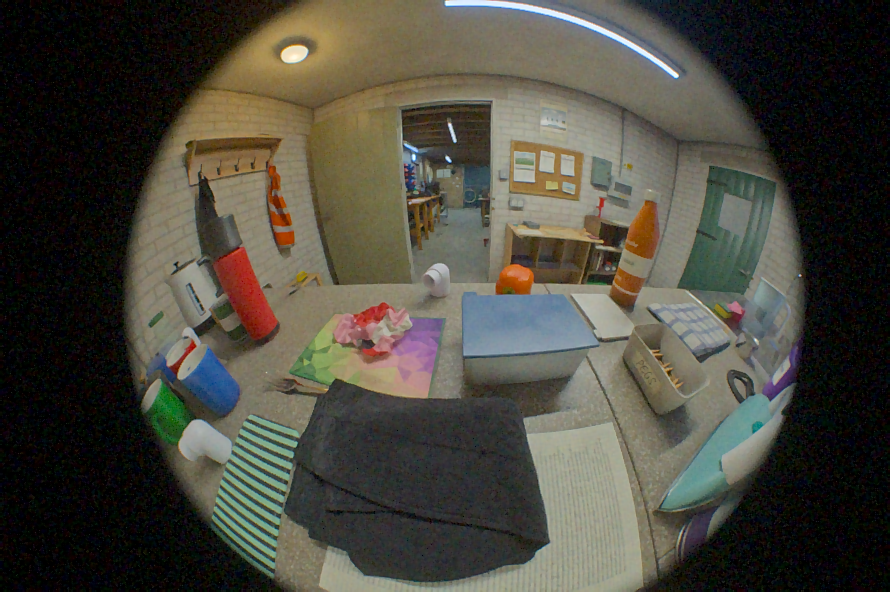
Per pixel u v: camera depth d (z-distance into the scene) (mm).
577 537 70
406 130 2842
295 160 1140
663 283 1843
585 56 513
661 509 54
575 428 171
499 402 175
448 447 140
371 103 1160
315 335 299
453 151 5362
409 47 601
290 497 78
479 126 2826
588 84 855
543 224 1862
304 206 1437
